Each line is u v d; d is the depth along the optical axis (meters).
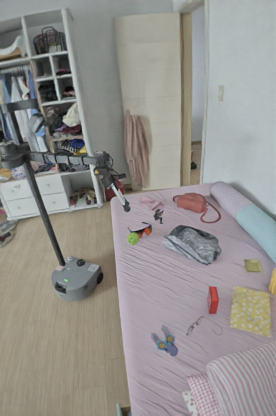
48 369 1.230
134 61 2.330
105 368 1.229
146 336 0.850
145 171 3.010
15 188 2.507
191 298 0.986
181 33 2.209
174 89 2.484
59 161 1.117
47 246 2.260
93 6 2.103
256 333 0.803
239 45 1.295
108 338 1.393
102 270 1.919
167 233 1.400
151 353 0.790
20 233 2.498
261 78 1.176
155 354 0.786
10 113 1.152
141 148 2.809
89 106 2.644
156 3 2.176
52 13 1.782
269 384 0.448
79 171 2.540
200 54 4.005
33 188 1.397
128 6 2.156
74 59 1.995
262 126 1.260
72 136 2.328
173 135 2.766
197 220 1.496
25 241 2.360
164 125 2.702
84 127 2.299
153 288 1.051
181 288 1.038
